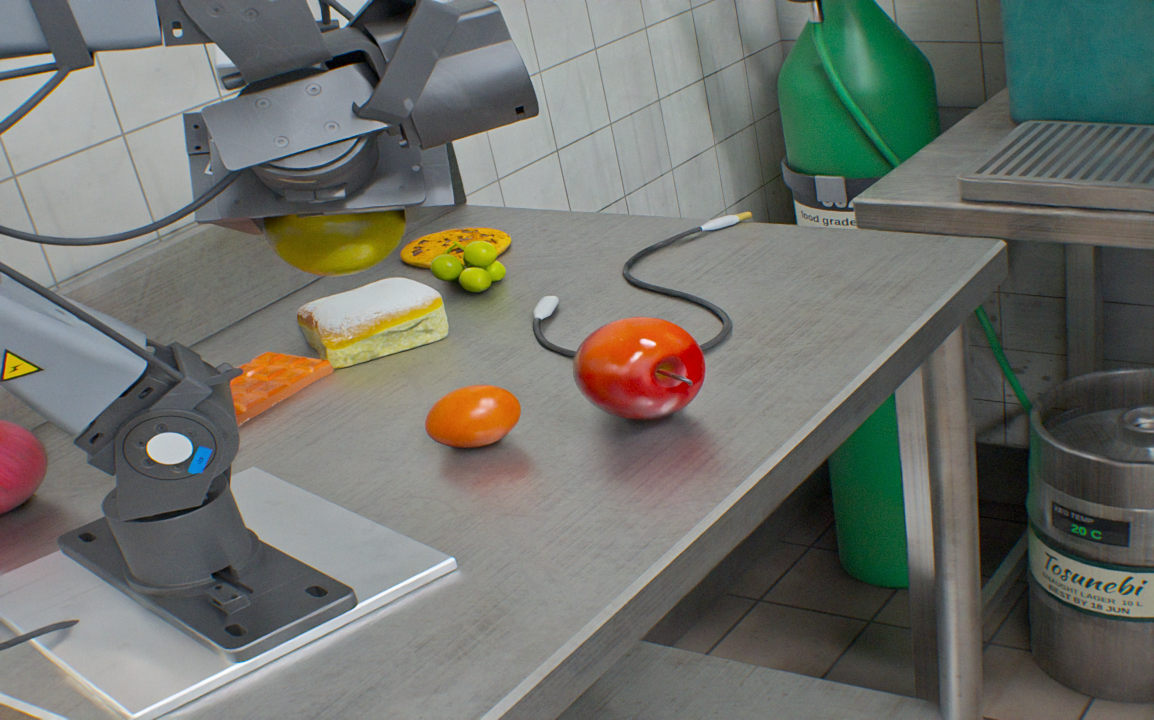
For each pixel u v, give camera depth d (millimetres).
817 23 1536
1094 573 1564
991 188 1198
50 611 783
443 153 795
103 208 1077
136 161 1095
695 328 1047
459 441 903
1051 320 1902
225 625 734
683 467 861
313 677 711
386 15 700
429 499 866
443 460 910
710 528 804
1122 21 1248
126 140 1084
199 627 735
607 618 732
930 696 1576
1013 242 1868
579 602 744
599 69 1561
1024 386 1978
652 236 1239
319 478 909
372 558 795
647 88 1642
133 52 1074
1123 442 1569
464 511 847
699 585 1918
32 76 1006
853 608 1910
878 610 1898
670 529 798
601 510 827
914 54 1591
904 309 1029
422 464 909
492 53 671
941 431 1191
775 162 1912
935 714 1384
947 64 1779
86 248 1071
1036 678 1715
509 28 1428
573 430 925
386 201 771
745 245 1190
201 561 761
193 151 782
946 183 1269
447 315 1134
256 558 786
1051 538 1593
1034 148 1257
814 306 1056
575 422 935
